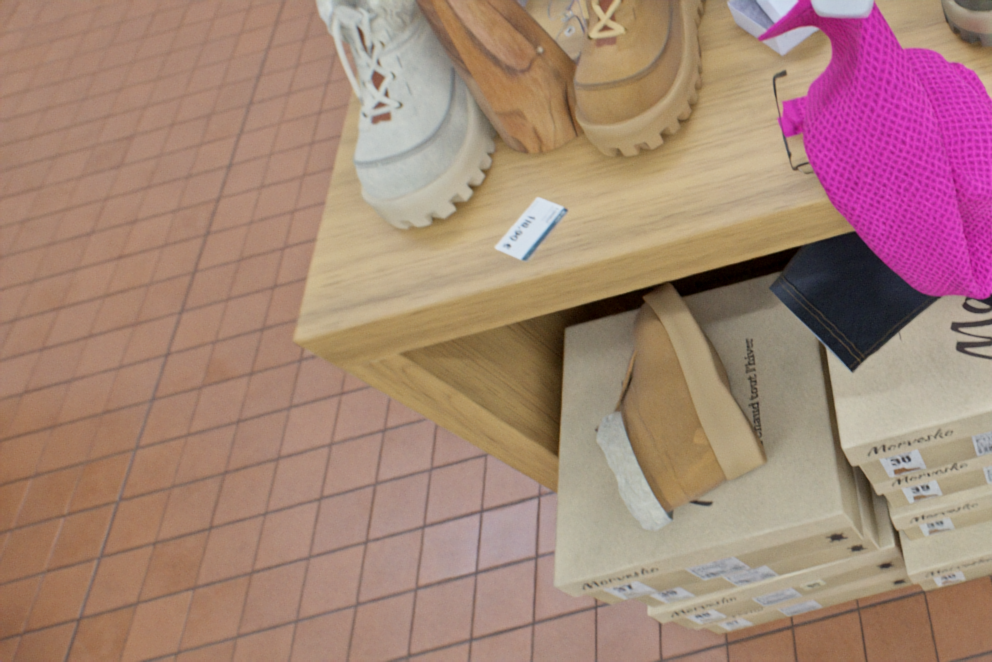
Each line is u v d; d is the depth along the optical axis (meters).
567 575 0.883
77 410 1.751
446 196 0.748
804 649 1.288
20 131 2.300
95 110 2.300
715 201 0.732
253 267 1.895
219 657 1.421
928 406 0.791
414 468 1.559
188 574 1.512
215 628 1.450
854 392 0.810
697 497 0.874
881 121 0.650
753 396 0.963
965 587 1.301
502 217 0.760
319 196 1.987
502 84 0.732
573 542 0.902
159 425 1.699
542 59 0.745
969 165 0.706
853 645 1.280
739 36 0.843
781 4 0.797
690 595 1.080
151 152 2.168
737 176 0.744
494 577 1.424
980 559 1.083
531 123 0.767
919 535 1.076
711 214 0.725
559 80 0.765
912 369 0.814
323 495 1.557
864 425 0.790
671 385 0.893
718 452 0.863
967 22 0.756
